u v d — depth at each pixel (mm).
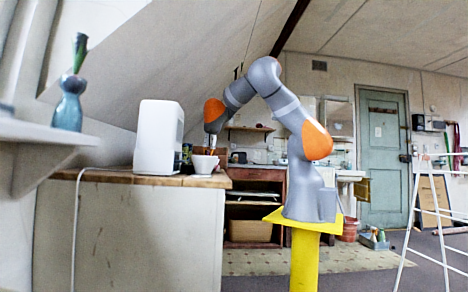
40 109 564
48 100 583
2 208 450
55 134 379
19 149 489
